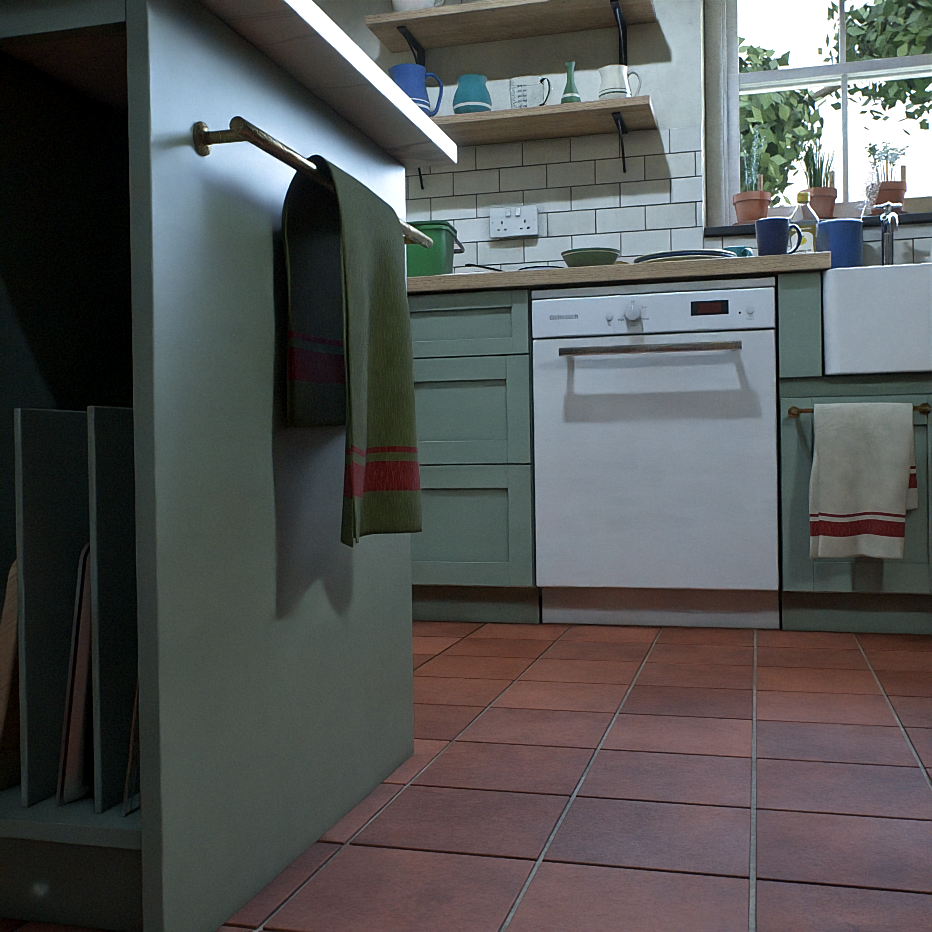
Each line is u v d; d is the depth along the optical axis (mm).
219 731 1038
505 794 1422
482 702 1947
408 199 3462
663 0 3250
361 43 3504
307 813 1236
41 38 973
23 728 1031
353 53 1200
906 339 2502
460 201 3411
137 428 939
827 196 3169
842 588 2566
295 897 1102
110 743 1026
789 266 2570
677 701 1931
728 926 1020
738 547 2621
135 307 938
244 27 1084
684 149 3228
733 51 3458
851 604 2623
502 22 3234
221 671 1043
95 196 1291
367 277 1221
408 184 3456
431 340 2834
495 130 3243
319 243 1255
